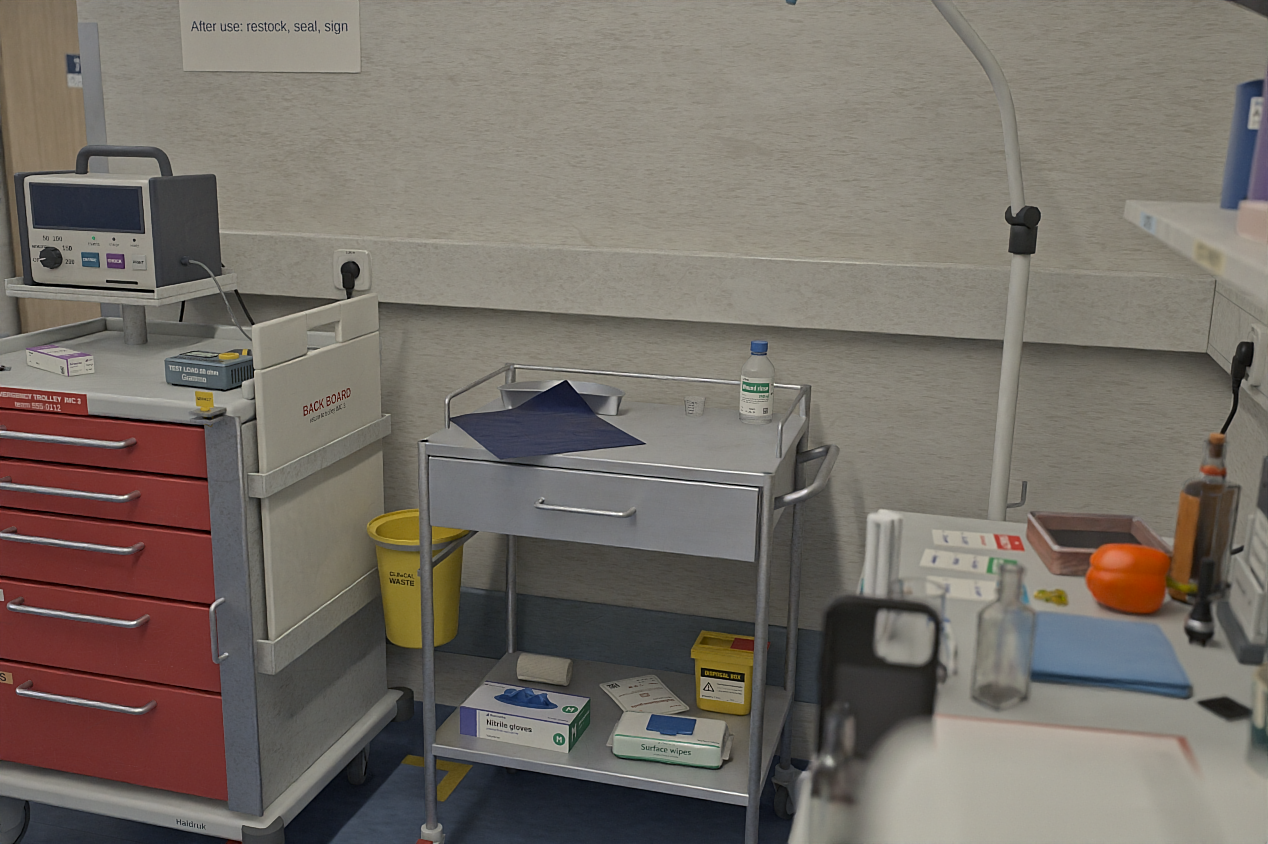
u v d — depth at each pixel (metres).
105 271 2.356
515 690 2.326
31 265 2.400
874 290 2.308
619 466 2.034
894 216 2.328
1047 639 1.238
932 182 2.296
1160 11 2.132
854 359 2.409
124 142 2.738
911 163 2.298
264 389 2.046
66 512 2.134
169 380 2.125
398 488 2.747
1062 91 2.202
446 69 2.500
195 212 2.403
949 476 2.410
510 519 2.103
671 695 2.448
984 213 2.283
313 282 2.620
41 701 2.246
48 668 2.232
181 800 2.231
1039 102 2.216
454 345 2.632
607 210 2.476
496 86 2.480
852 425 2.439
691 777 2.159
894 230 2.334
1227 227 1.113
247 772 2.136
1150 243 2.219
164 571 2.106
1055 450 2.344
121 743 2.217
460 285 2.531
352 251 2.566
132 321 2.483
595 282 2.451
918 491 2.433
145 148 2.395
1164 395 2.270
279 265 2.633
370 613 2.549
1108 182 2.215
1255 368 1.765
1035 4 2.182
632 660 2.659
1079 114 2.203
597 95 2.429
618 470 2.036
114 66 2.702
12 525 2.173
